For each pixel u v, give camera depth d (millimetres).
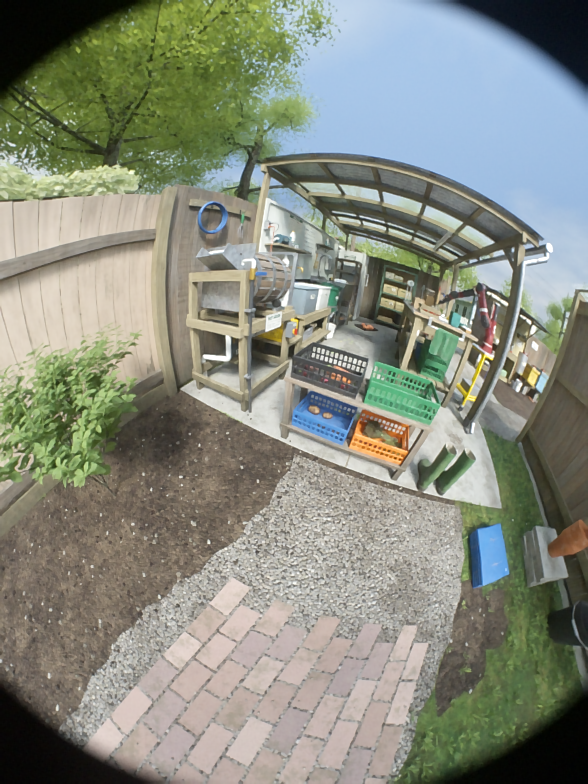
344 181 1329
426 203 1092
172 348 1455
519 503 689
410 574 563
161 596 341
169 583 426
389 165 721
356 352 2862
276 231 1877
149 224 738
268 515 885
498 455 1242
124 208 472
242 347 1249
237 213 1329
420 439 916
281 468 1152
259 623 368
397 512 917
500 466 1099
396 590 498
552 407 808
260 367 2151
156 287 1042
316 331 2823
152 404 1427
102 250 532
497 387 2876
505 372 3321
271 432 1391
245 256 1061
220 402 1589
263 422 1464
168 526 694
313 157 907
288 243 2000
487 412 1932
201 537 704
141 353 1209
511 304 874
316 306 2457
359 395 1042
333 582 587
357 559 692
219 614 369
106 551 383
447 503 920
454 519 801
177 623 249
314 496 1010
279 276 1408
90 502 557
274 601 486
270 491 1010
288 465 1176
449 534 718
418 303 1947
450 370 2983
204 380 1537
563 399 620
